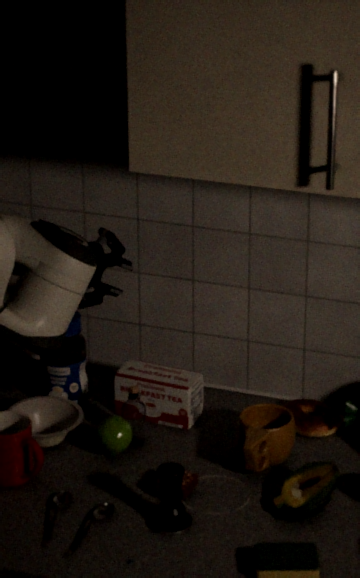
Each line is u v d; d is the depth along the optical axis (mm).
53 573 2147
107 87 2495
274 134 2099
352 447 2459
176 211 2534
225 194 2490
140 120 2161
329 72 2035
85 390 2581
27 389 2648
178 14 2076
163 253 2576
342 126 2060
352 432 2503
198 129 2136
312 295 2510
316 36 2021
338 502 2310
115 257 2406
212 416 2555
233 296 2563
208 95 2109
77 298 2156
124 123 2511
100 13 2444
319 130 2074
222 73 2089
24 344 2132
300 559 2122
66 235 2144
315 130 2076
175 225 2546
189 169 2166
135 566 2161
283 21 2028
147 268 2598
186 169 2168
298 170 2108
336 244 2458
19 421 2382
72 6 2456
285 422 2427
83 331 2697
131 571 2150
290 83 2060
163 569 2154
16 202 2635
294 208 2457
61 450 2457
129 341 2672
